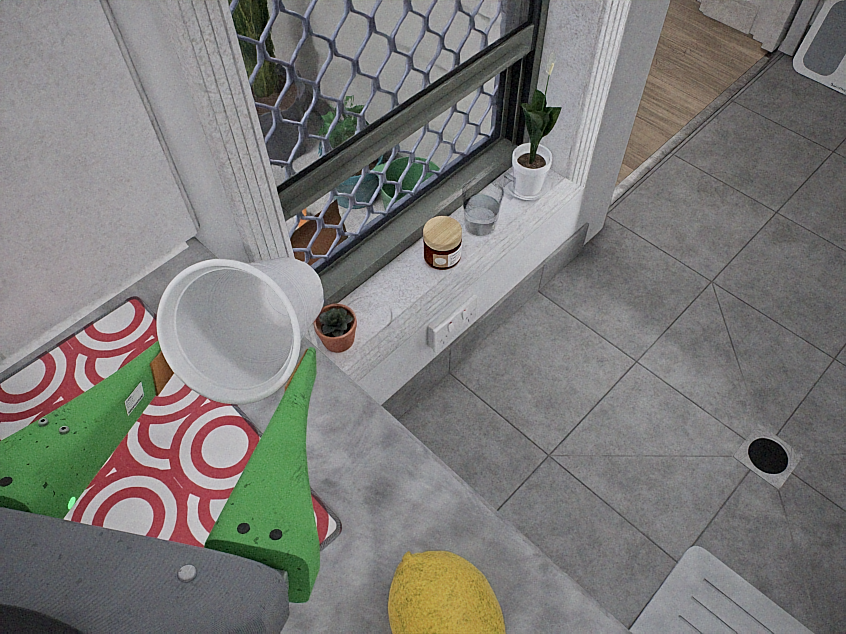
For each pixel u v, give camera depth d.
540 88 1.247
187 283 0.326
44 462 0.266
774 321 1.556
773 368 1.489
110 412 0.296
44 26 0.479
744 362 1.499
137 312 0.650
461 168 1.342
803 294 1.597
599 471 1.366
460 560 0.458
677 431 1.411
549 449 1.393
